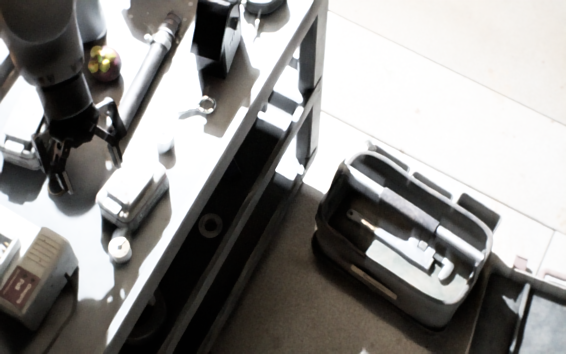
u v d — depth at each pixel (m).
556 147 2.480
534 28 2.638
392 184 2.315
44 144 1.371
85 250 1.513
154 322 1.755
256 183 1.889
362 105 2.527
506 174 2.442
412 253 2.320
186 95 1.625
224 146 1.534
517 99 2.543
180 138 1.592
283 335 2.275
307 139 2.176
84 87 1.363
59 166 1.392
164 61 1.652
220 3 1.518
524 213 2.400
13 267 1.444
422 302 2.127
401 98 2.539
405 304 2.203
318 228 2.221
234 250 2.199
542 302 2.293
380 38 2.624
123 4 1.701
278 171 2.279
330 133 2.493
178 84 1.634
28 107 1.545
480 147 2.476
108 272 1.498
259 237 2.211
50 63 1.302
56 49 1.298
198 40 1.545
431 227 2.055
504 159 2.461
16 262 1.447
